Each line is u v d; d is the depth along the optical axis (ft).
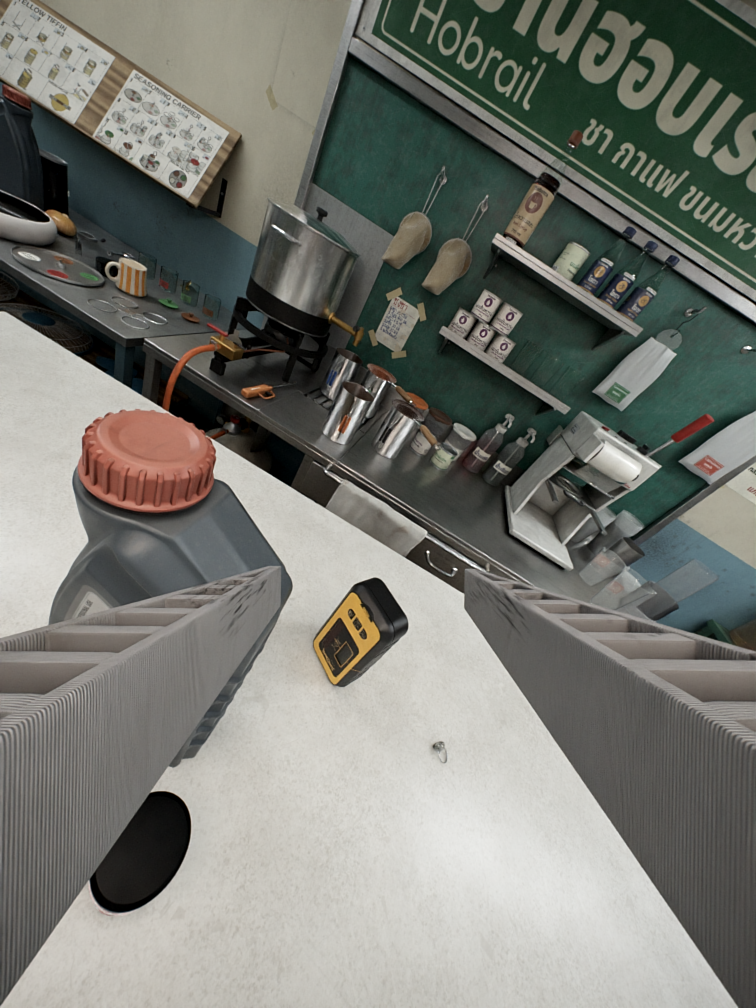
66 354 2.460
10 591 1.324
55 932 0.870
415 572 2.538
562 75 3.056
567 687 0.173
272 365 4.158
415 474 3.849
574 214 3.472
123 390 2.469
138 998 0.859
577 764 0.164
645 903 1.603
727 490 4.644
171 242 5.130
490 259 3.825
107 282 4.046
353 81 3.464
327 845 1.226
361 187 3.842
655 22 2.798
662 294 3.571
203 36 3.958
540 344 4.069
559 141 3.245
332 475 3.170
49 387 2.161
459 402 4.631
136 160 4.223
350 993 1.017
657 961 1.455
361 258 4.153
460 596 2.583
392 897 1.208
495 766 1.739
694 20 2.745
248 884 1.074
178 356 3.275
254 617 0.282
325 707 1.558
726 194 3.117
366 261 4.153
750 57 2.753
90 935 0.889
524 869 1.467
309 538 2.277
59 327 4.496
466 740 1.766
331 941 1.071
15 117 3.709
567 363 4.084
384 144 3.621
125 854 0.845
